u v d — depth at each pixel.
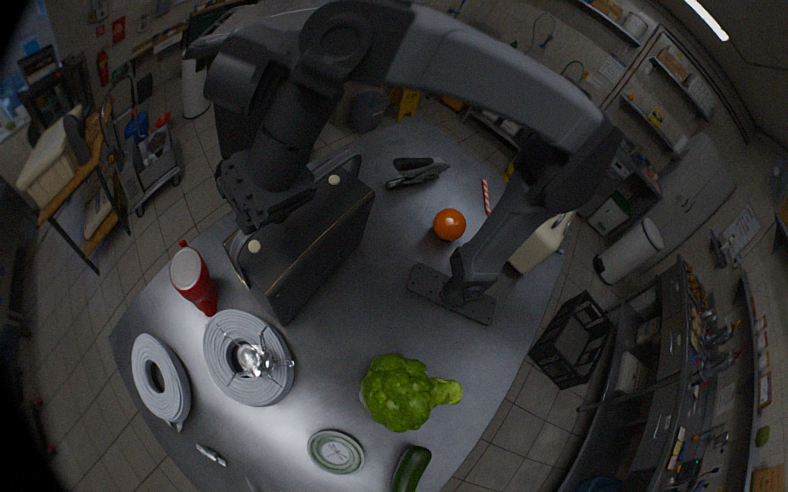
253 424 0.238
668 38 1.578
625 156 2.139
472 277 0.430
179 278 0.240
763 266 0.776
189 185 1.160
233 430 0.202
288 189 0.226
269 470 0.183
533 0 2.221
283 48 0.131
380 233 0.599
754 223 1.068
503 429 1.170
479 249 0.403
